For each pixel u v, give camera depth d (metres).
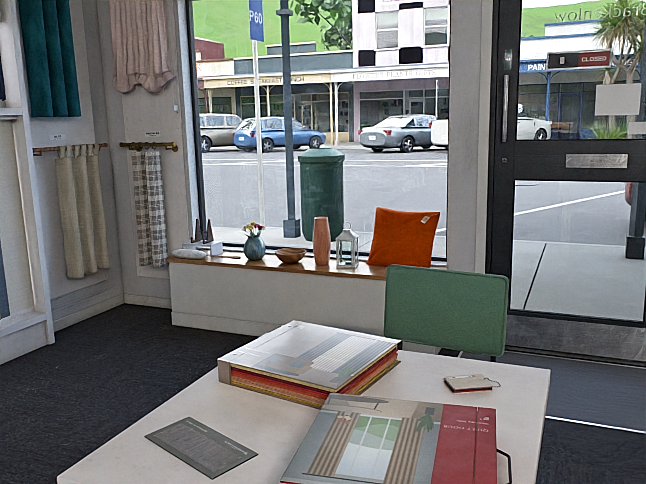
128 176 4.265
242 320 3.767
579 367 3.172
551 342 3.351
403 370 1.414
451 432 1.026
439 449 0.975
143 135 4.137
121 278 4.462
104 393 3.006
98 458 1.075
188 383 3.097
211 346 3.594
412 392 1.301
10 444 2.549
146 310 4.308
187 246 3.987
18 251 3.539
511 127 3.220
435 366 1.432
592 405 2.760
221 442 1.114
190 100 4.029
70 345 3.666
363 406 1.126
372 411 1.106
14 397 2.986
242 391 1.326
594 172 3.104
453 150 3.350
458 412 1.095
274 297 3.650
